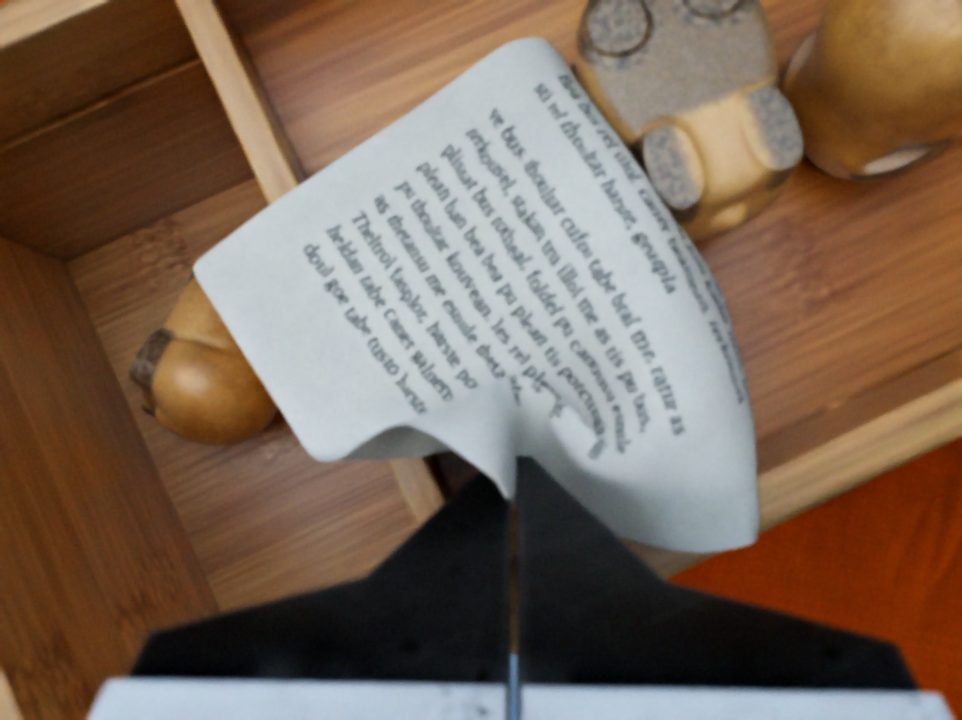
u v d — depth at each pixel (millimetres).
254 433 229
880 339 180
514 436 136
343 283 149
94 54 167
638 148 149
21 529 170
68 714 158
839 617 325
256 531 255
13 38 152
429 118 149
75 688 164
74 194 219
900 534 327
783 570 326
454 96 148
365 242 149
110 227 249
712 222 155
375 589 93
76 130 190
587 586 93
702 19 147
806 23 185
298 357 149
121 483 226
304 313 149
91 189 221
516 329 141
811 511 328
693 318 132
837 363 180
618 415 132
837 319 180
